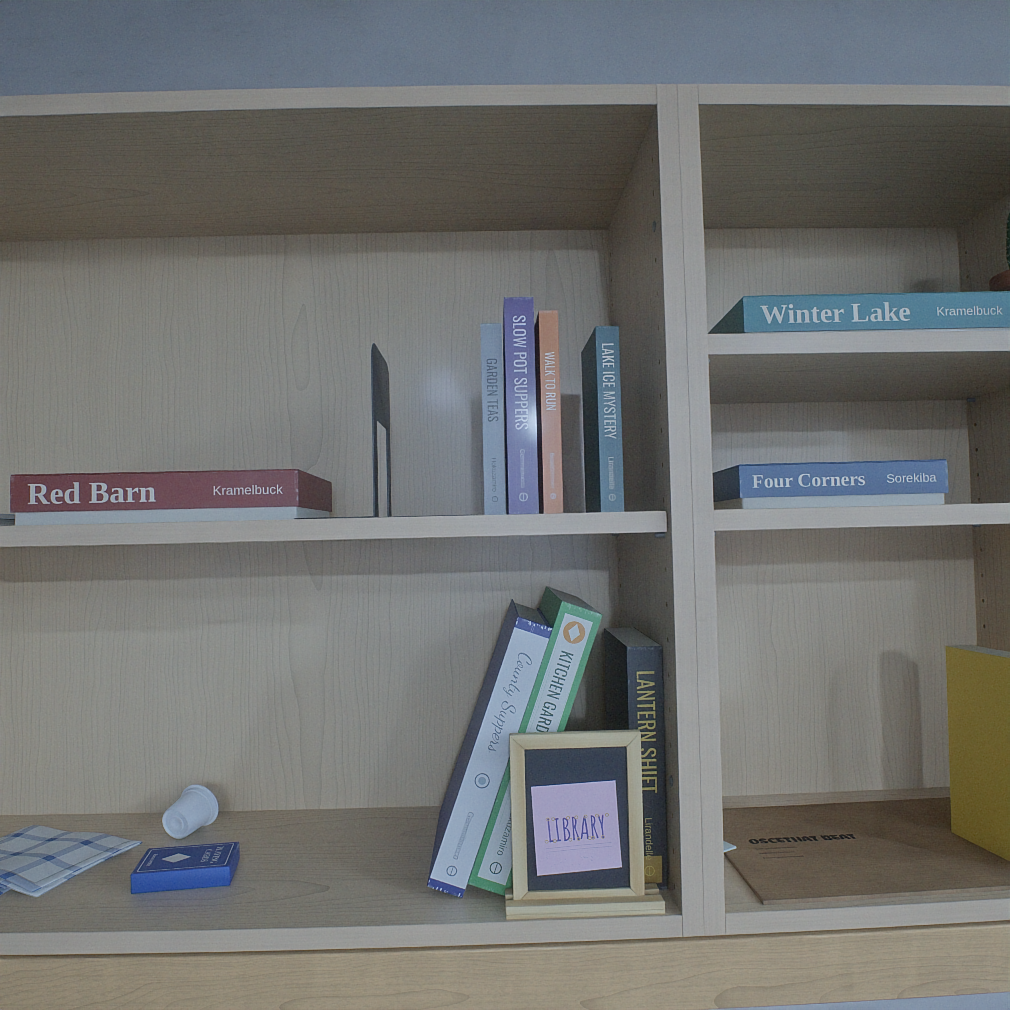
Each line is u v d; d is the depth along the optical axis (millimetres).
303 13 1041
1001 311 775
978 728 810
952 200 950
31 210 916
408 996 682
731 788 1004
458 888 738
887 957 693
